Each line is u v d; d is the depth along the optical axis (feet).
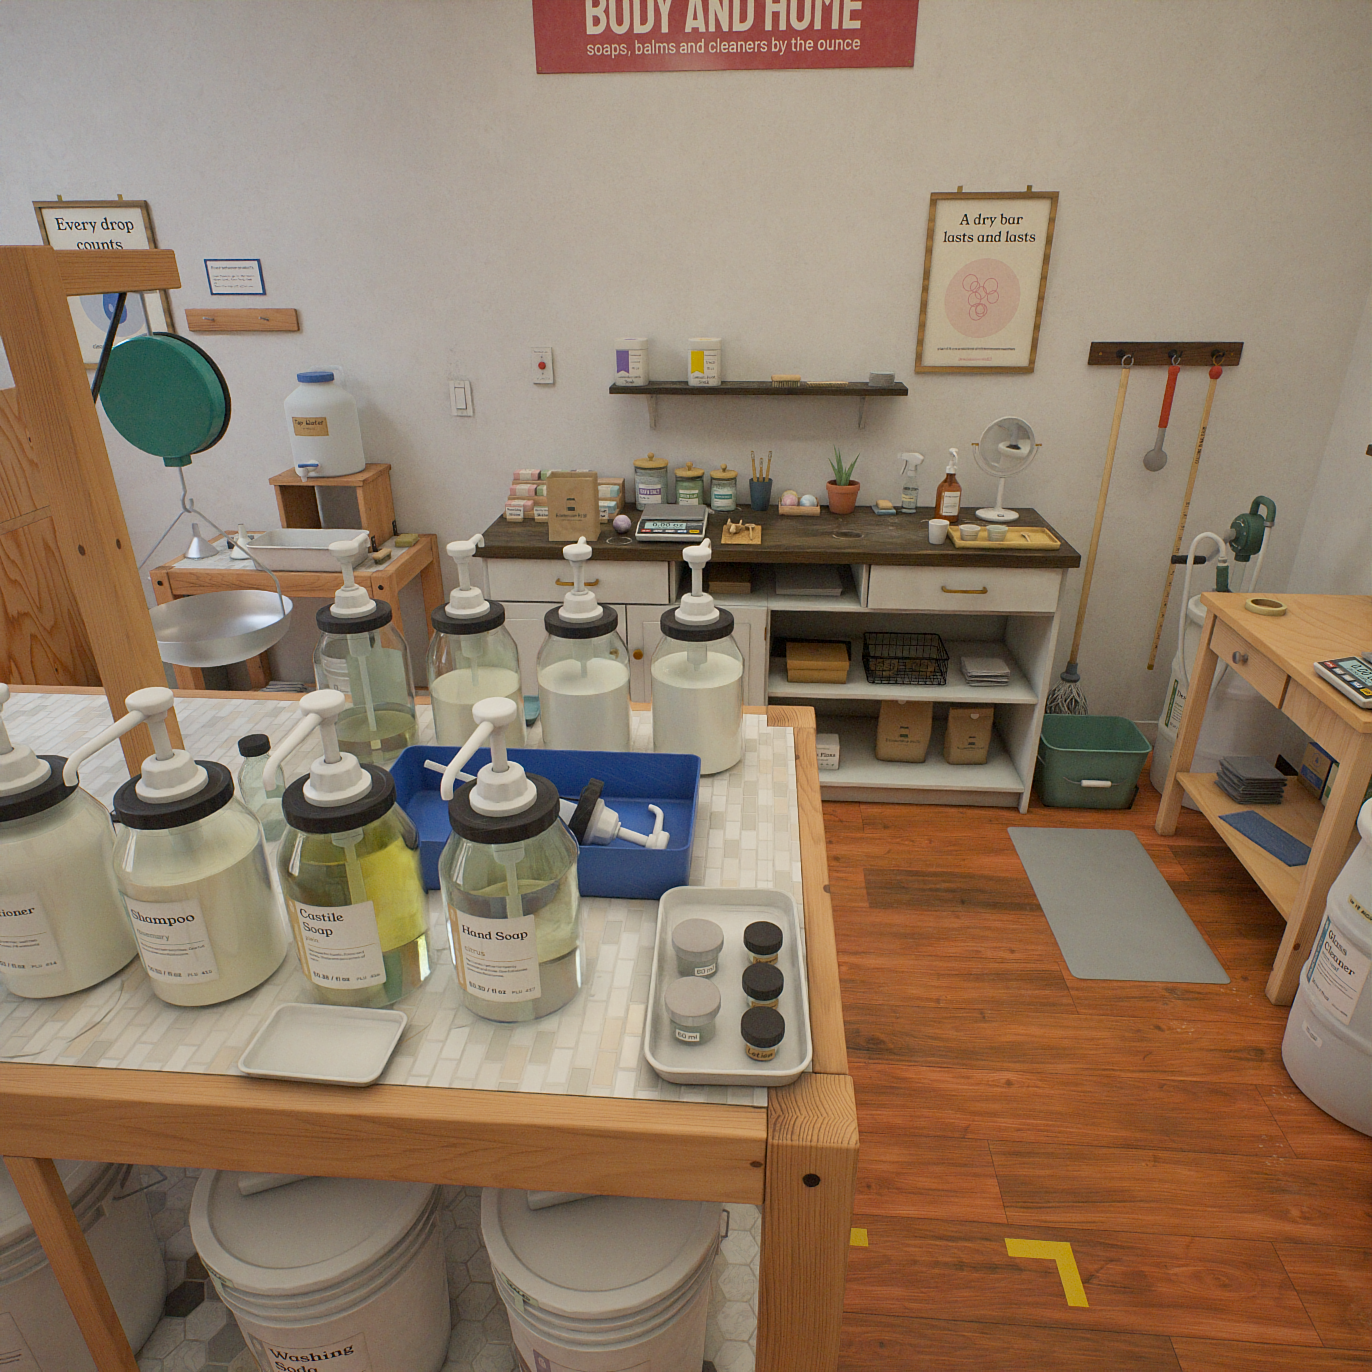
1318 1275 5.664
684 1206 3.902
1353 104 8.776
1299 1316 5.449
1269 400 9.907
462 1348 4.571
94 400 4.214
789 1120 3.060
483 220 9.748
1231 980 7.935
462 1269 4.925
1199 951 8.233
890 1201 6.117
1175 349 9.712
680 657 5.182
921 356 9.932
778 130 9.212
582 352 10.225
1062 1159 6.391
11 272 3.708
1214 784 9.329
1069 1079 7.003
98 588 4.261
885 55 8.874
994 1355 5.266
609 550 9.262
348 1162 3.203
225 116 9.524
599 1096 3.155
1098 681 11.377
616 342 9.751
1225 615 8.484
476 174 9.574
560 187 9.566
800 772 5.082
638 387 9.813
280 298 10.225
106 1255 4.252
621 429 10.541
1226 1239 5.872
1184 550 10.635
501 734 3.172
